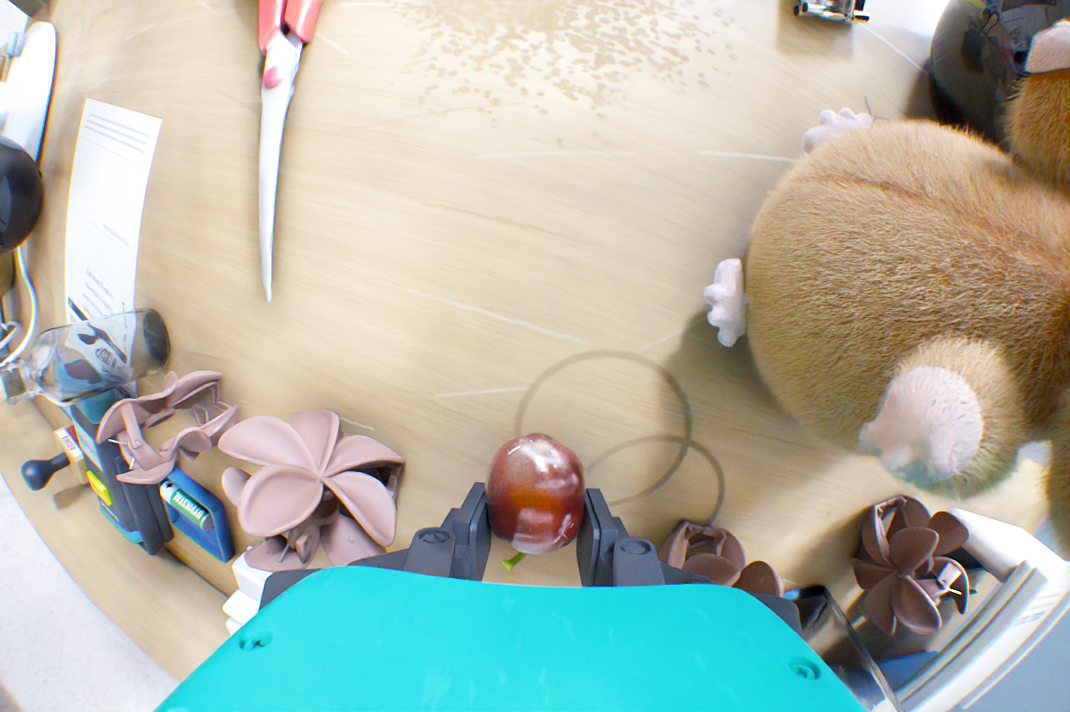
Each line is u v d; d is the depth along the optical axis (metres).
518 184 0.111
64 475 0.181
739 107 0.097
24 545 0.113
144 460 0.098
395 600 0.051
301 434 0.121
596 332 0.122
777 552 0.143
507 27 0.096
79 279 0.140
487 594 0.057
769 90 0.093
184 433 0.102
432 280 0.122
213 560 0.196
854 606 0.154
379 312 0.127
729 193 0.106
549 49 0.097
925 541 0.091
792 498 0.134
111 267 0.134
